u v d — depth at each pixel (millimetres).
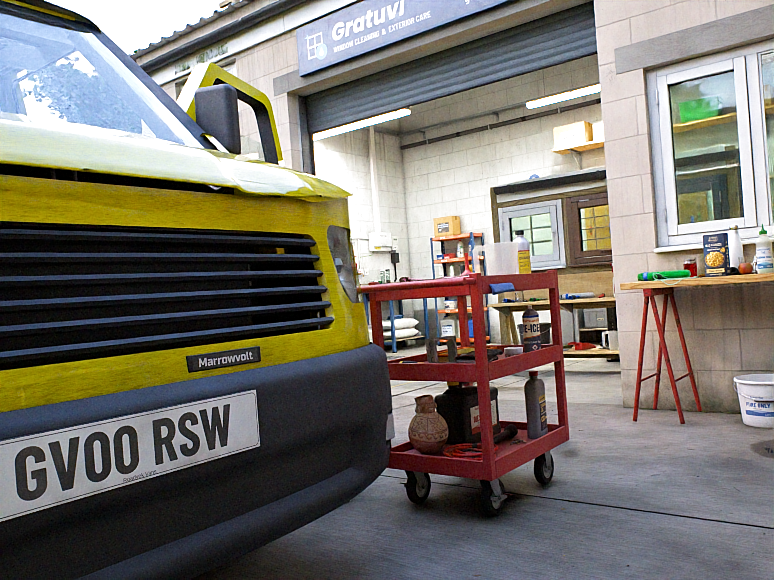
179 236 1349
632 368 3970
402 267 9929
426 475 2503
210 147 2375
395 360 2516
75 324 1132
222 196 1449
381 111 5359
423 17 4690
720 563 1787
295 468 1454
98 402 1106
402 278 2406
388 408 1802
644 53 3841
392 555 2007
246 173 1522
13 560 992
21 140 1133
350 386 1601
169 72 6514
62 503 1018
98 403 1104
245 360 1382
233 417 1279
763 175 3563
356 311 1798
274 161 3500
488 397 2172
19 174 1703
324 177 8710
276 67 5661
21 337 1191
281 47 5613
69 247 1268
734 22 3555
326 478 1547
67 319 1257
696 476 2562
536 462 2573
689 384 3780
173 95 6541
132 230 1297
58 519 1021
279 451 1385
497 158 9120
